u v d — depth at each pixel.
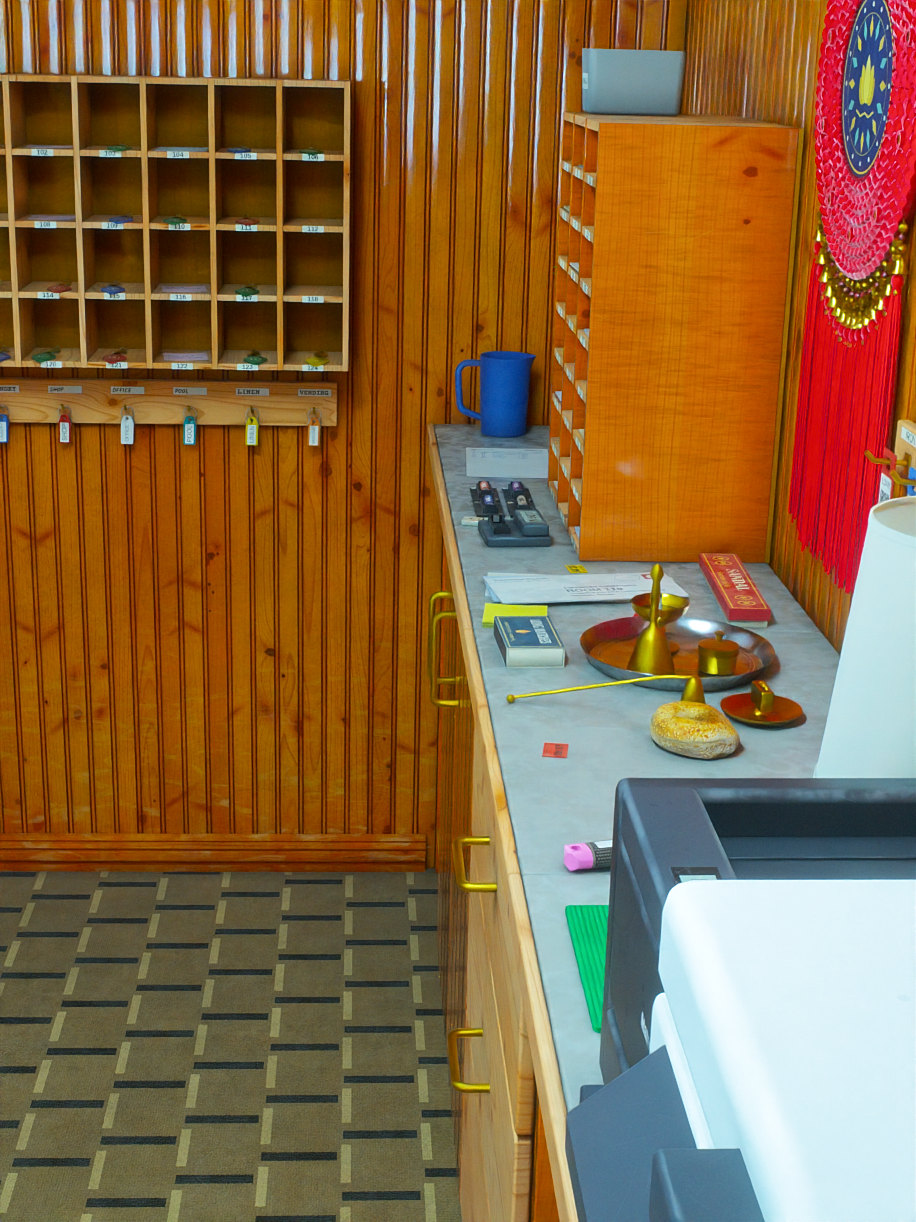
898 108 1.762
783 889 0.650
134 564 3.282
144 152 2.908
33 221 2.934
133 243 3.093
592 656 1.939
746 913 0.631
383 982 3.071
